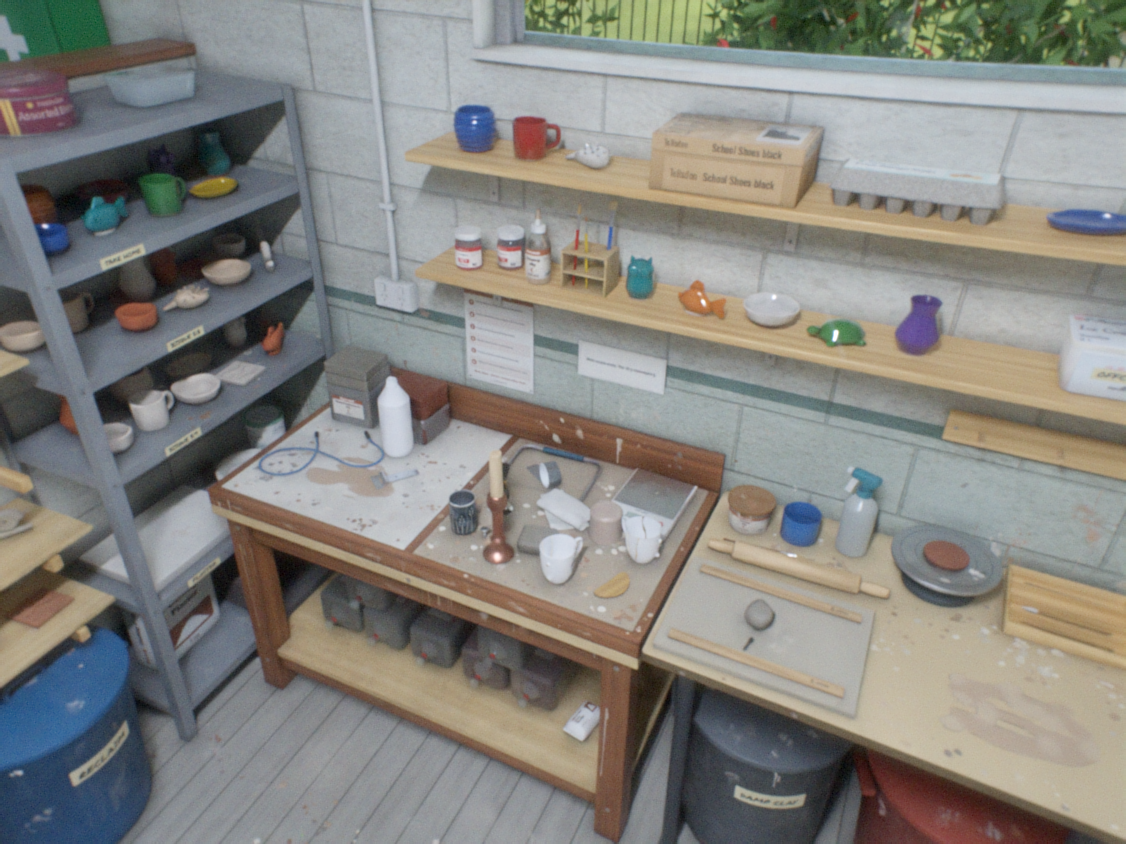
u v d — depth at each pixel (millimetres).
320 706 2599
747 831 2093
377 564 2104
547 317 2268
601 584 1975
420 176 2233
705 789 2111
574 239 2121
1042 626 1873
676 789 2083
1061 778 1590
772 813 2034
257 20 2230
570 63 1898
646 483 2248
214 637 2669
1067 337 1658
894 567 2036
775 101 1770
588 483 2297
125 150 2251
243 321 2566
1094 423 1806
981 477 1961
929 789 1878
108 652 2182
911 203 1687
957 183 1568
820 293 1916
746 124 1758
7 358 1825
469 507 2062
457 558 2045
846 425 2041
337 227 2439
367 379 2426
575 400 2359
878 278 1847
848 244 1840
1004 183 1569
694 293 1893
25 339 1981
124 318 2069
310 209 2404
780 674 1740
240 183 2306
